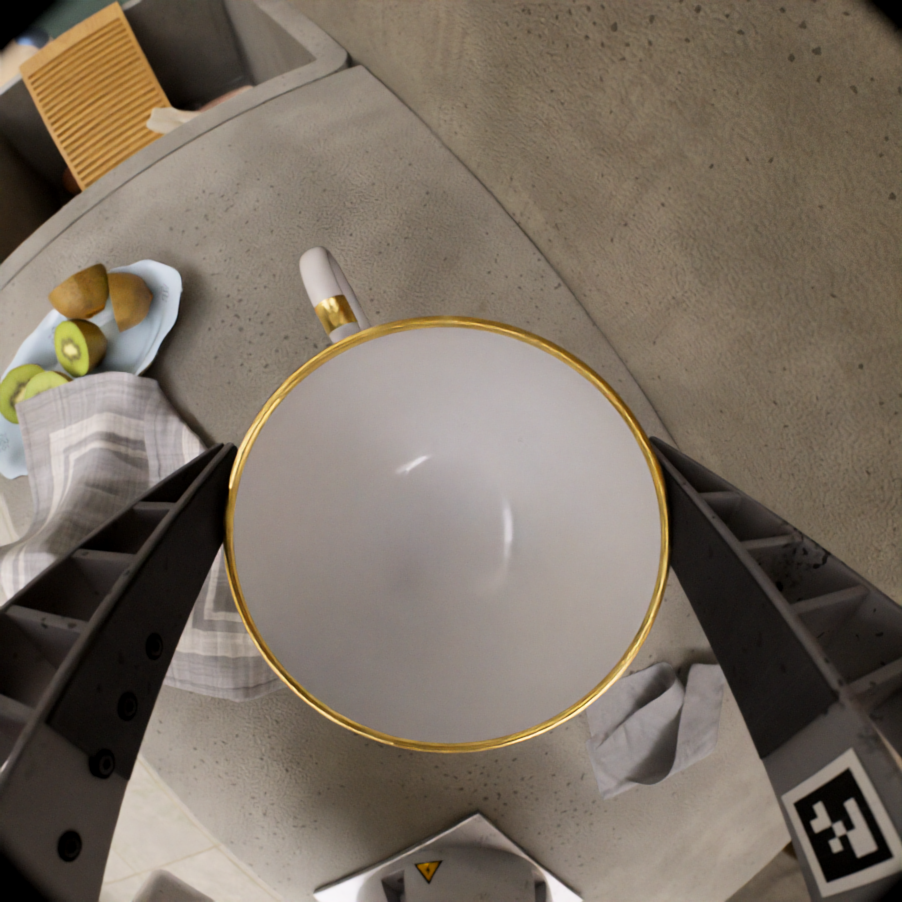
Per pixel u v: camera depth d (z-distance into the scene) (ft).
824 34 0.262
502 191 1.174
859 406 0.582
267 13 1.224
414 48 0.966
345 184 1.154
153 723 0.902
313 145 1.158
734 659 0.184
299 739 0.962
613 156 0.751
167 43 1.551
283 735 0.957
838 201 0.421
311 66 1.202
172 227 1.068
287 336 1.081
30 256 0.982
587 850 1.012
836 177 0.399
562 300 1.195
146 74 1.419
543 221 1.113
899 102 0.245
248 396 1.050
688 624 1.137
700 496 0.241
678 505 0.254
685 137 0.581
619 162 0.750
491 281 1.173
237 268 1.083
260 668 0.844
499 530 0.417
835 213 0.437
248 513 0.287
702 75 0.463
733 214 0.609
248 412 1.046
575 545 0.365
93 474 0.810
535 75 0.740
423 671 0.346
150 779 2.962
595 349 1.190
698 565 0.228
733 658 0.185
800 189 0.465
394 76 1.157
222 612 0.831
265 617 0.285
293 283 1.099
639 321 1.042
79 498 0.764
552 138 0.854
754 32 0.339
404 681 0.333
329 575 0.363
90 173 1.551
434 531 0.420
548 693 0.297
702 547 0.225
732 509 0.248
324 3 1.085
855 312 0.501
